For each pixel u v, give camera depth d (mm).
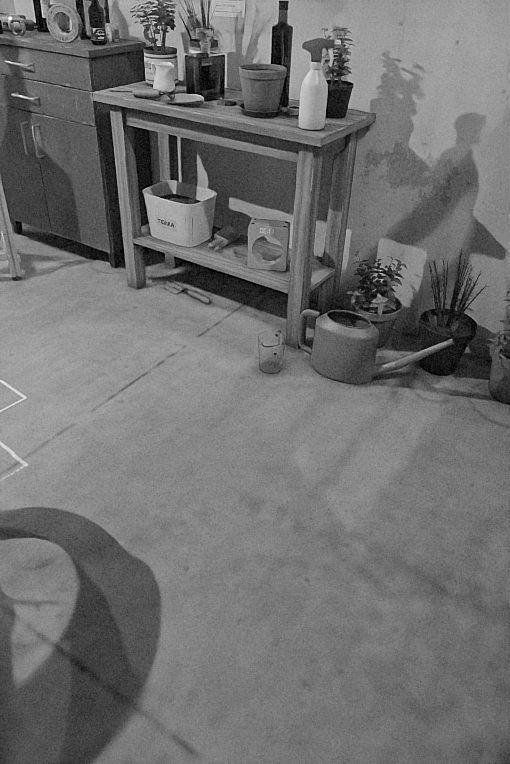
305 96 1865
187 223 2462
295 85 2262
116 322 2499
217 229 2693
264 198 2574
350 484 1799
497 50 1855
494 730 1250
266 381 2200
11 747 1199
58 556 1565
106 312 2561
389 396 2149
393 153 2181
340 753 1207
